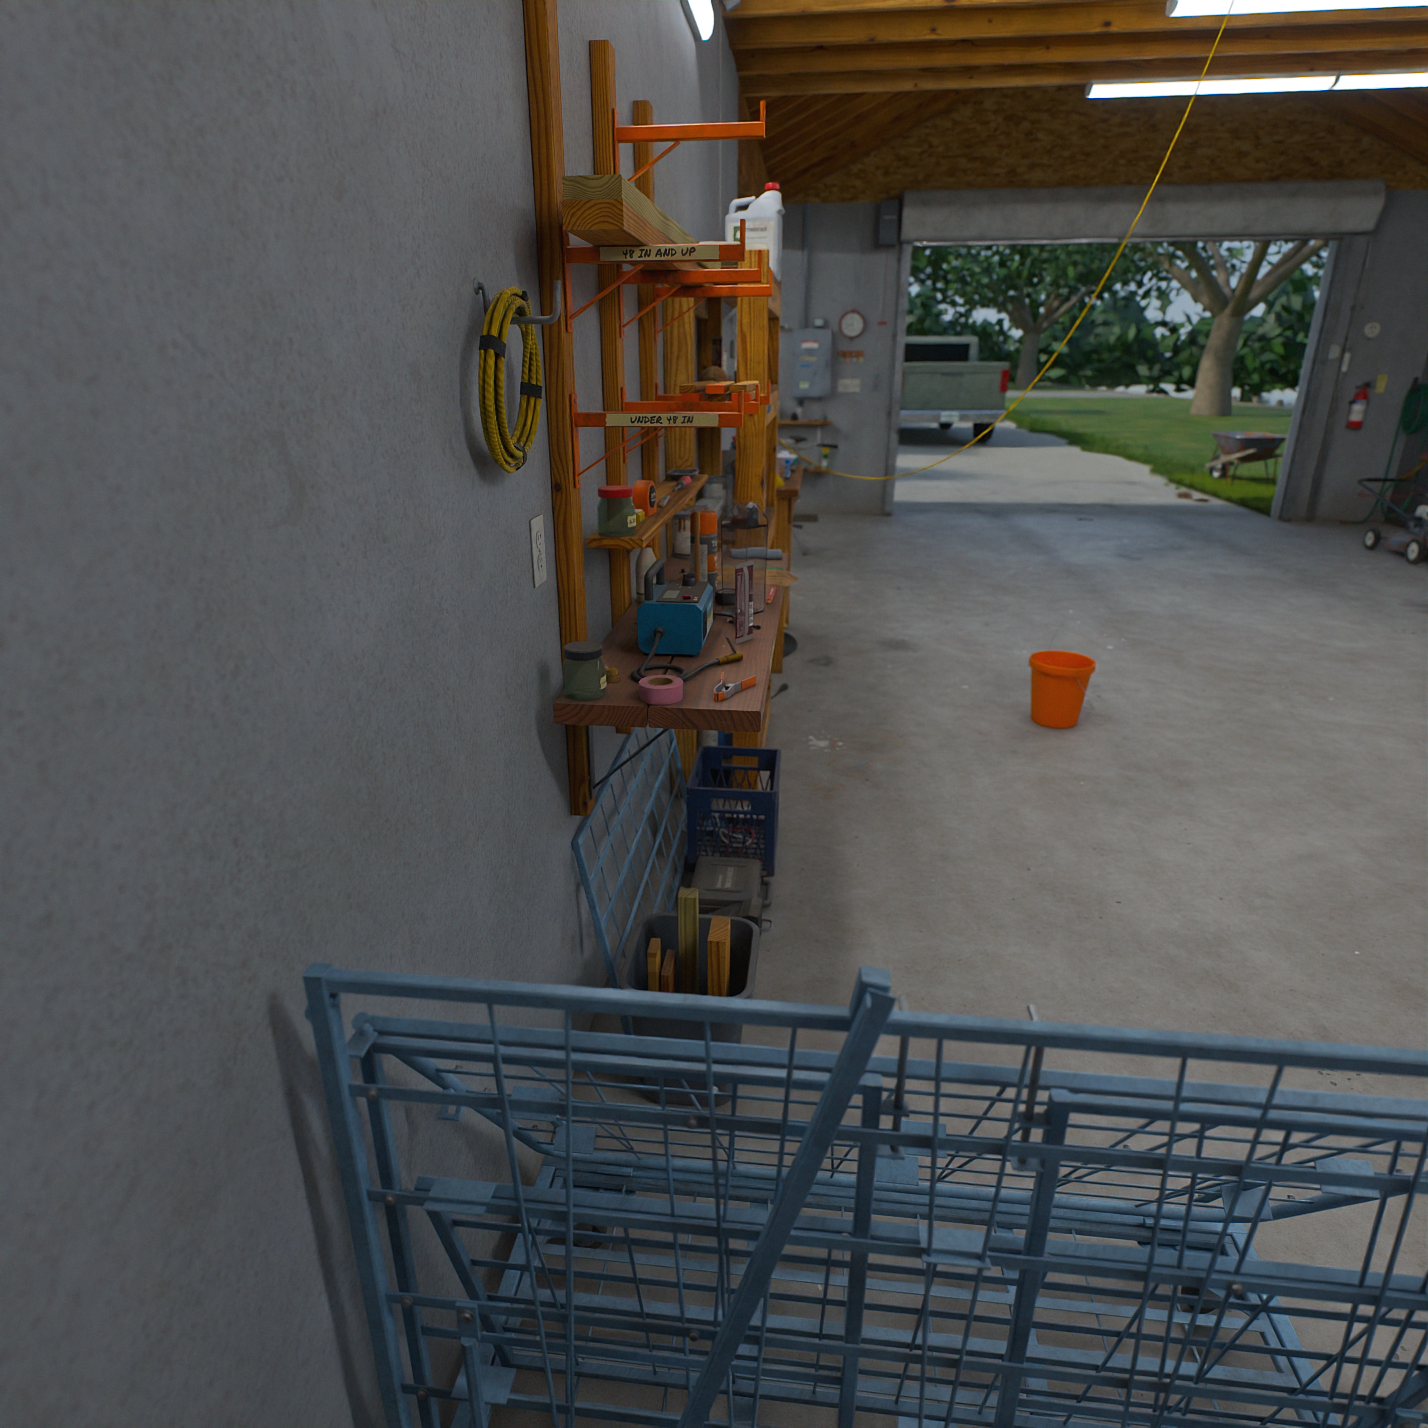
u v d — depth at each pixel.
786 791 3.352
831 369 8.983
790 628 5.396
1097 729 3.903
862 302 8.741
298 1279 0.913
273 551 0.820
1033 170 8.199
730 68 4.280
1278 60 4.604
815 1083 0.838
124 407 0.637
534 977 1.691
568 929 1.926
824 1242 0.859
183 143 0.685
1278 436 10.731
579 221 1.344
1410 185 7.908
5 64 0.535
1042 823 3.113
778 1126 0.816
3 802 0.554
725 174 4.254
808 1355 1.450
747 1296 0.874
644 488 1.997
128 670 0.651
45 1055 0.593
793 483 4.431
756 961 1.906
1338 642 5.089
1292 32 4.238
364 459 0.978
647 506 2.003
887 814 3.179
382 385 1.011
